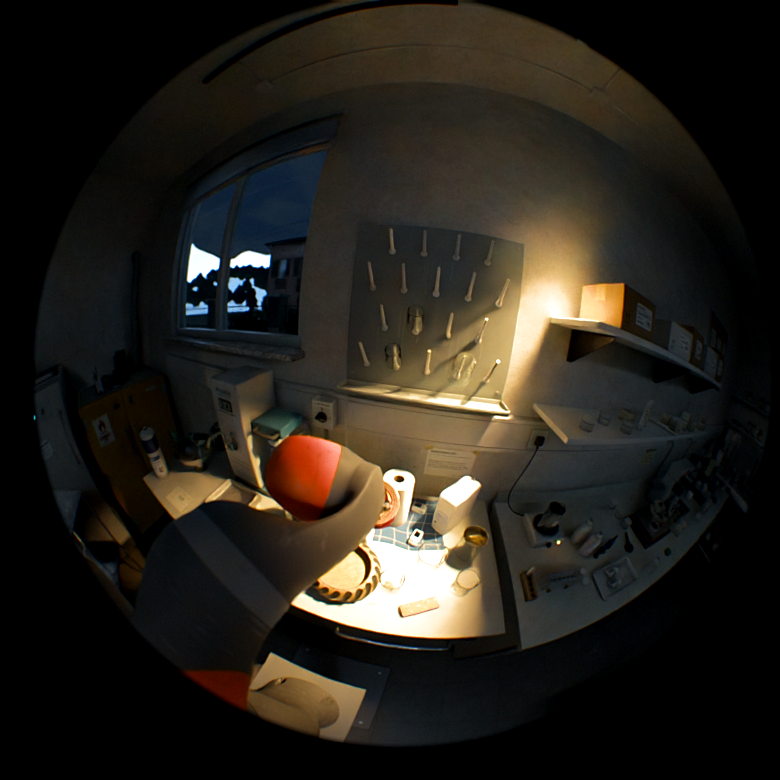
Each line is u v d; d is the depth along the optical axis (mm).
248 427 675
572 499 809
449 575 516
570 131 373
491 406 739
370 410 811
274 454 237
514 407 779
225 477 743
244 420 652
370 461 928
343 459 262
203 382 940
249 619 54
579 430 539
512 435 761
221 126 388
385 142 567
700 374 315
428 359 688
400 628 320
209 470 736
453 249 651
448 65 257
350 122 537
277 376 888
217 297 888
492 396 758
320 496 220
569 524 655
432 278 686
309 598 370
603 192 460
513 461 838
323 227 700
